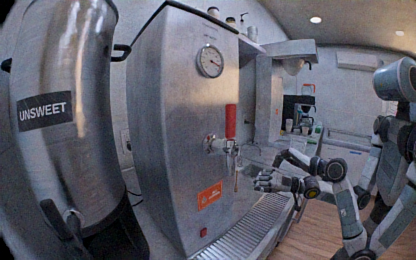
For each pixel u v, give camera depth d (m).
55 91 0.092
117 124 0.527
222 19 0.852
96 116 0.162
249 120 1.303
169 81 0.184
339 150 1.505
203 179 0.264
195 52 0.204
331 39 1.623
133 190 0.555
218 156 0.286
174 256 0.278
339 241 0.763
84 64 0.124
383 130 0.291
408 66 0.097
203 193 0.269
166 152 0.200
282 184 0.445
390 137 0.249
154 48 0.183
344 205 0.248
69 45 0.092
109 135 0.201
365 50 1.320
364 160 1.226
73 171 0.121
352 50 1.518
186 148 0.224
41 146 0.082
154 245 0.303
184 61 0.194
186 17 0.177
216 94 0.254
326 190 0.404
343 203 0.252
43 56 0.064
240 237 0.378
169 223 0.269
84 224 0.123
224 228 0.362
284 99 1.701
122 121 0.542
